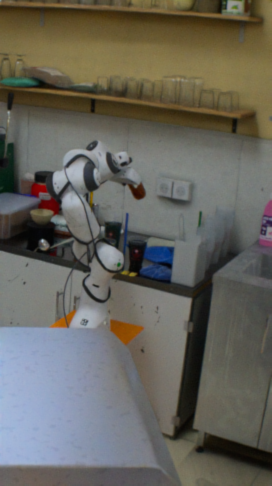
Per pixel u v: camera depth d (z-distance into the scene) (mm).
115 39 3798
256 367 3050
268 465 3238
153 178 3863
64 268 3545
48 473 1567
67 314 3350
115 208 4033
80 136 4046
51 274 3595
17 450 1615
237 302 3034
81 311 3110
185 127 3692
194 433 3506
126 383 1926
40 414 1764
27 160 4277
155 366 3391
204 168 3689
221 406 3186
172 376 3352
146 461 1582
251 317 3013
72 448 1628
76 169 2911
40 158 4224
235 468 3220
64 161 2999
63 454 1604
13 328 2230
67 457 1594
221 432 3215
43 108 4132
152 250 3681
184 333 3267
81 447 1632
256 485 3091
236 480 3131
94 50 3882
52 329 2231
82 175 2888
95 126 3979
